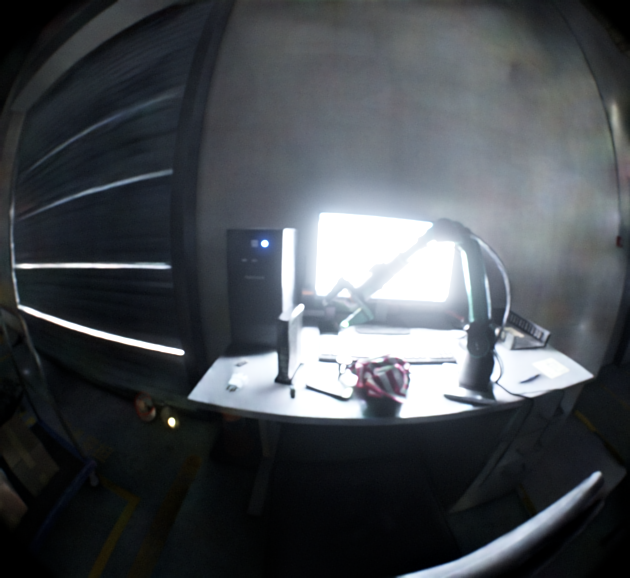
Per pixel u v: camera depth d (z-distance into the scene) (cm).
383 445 114.8
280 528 38.1
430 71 82.0
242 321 70.1
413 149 94.3
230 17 72.9
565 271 104.1
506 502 61.3
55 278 107.2
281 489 50.0
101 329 114.1
